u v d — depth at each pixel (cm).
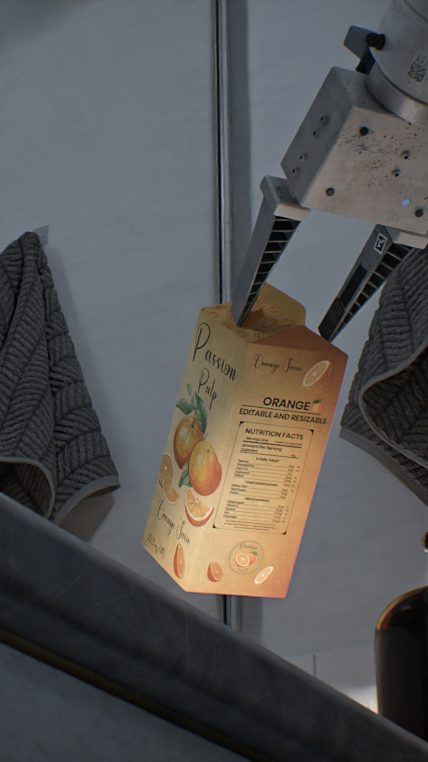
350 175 121.8
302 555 175.8
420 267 172.5
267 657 65.1
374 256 129.8
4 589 51.4
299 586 174.5
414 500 171.5
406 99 118.5
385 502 173.2
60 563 53.9
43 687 56.0
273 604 175.3
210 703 61.6
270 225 125.1
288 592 174.9
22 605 52.4
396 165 122.1
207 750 64.6
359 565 171.9
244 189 199.2
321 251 189.8
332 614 171.3
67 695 57.2
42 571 52.9
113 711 59.4
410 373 171.9
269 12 208.2
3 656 54.5
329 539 174.8
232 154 202.2
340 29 201.1
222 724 64.1
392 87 118.9
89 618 54.7
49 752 55.5
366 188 122.8
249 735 65.4
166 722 62.4
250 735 65.4
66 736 56.5
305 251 191.0
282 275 191.3
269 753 67.8
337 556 173.6
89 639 55.3
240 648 63.2
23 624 54.0
